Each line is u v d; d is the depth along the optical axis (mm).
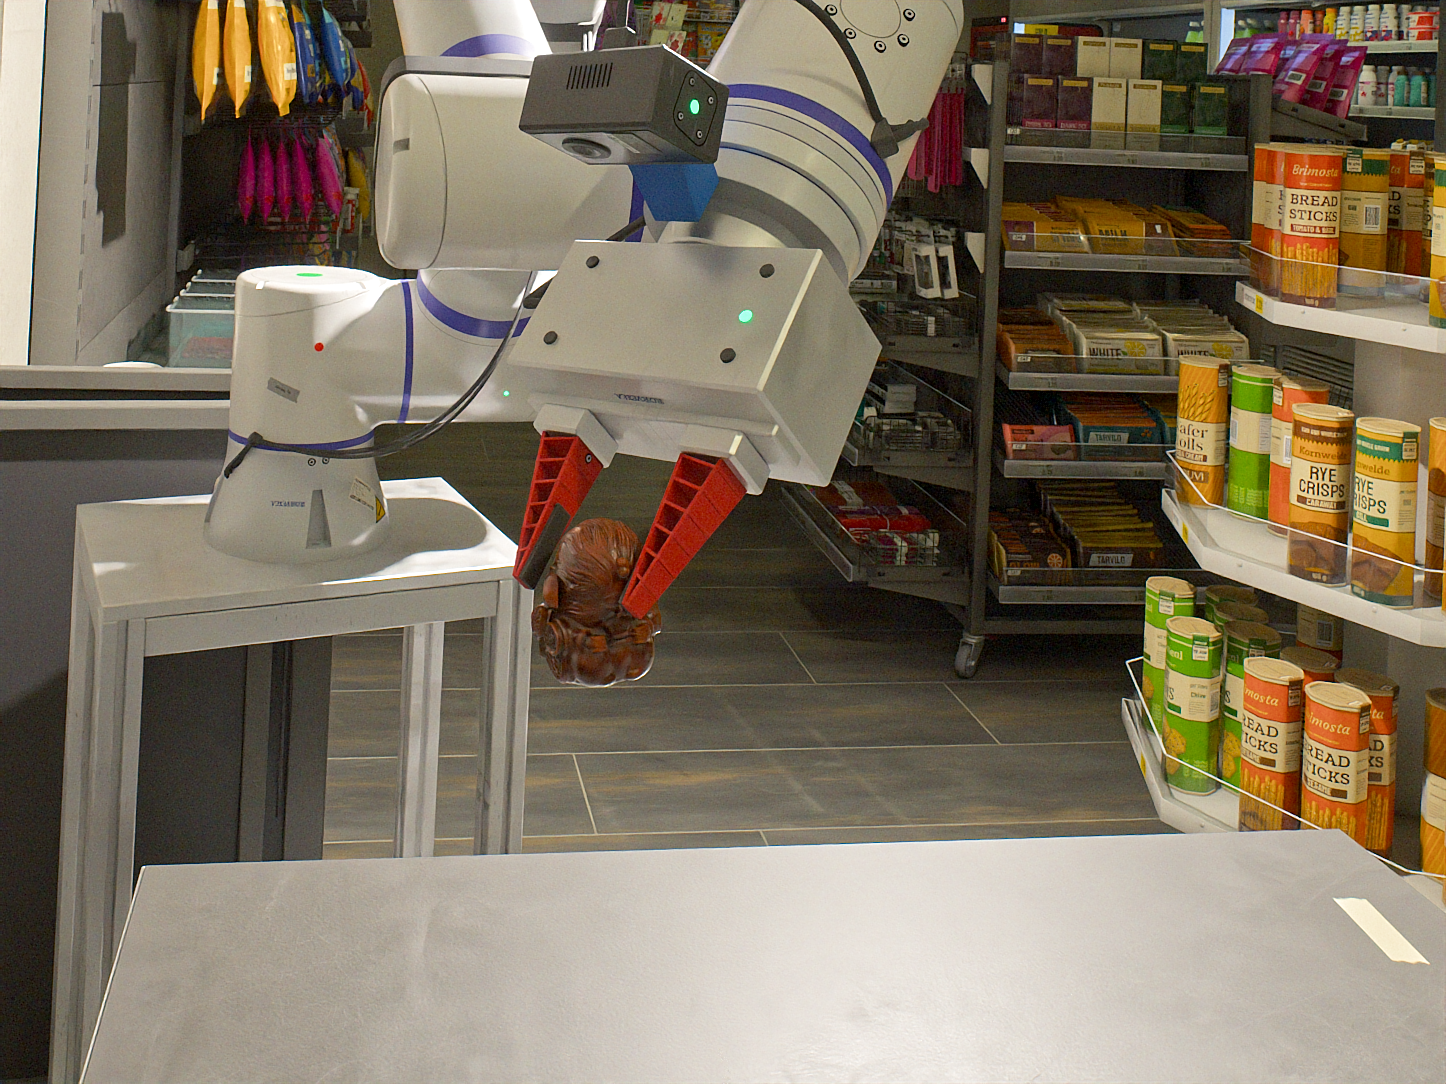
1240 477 2238
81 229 1982
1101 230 3366
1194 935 758
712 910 761
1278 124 3415
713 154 535
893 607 3723
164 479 1698
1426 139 5595
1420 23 5177
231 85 2090
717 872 798
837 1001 690
